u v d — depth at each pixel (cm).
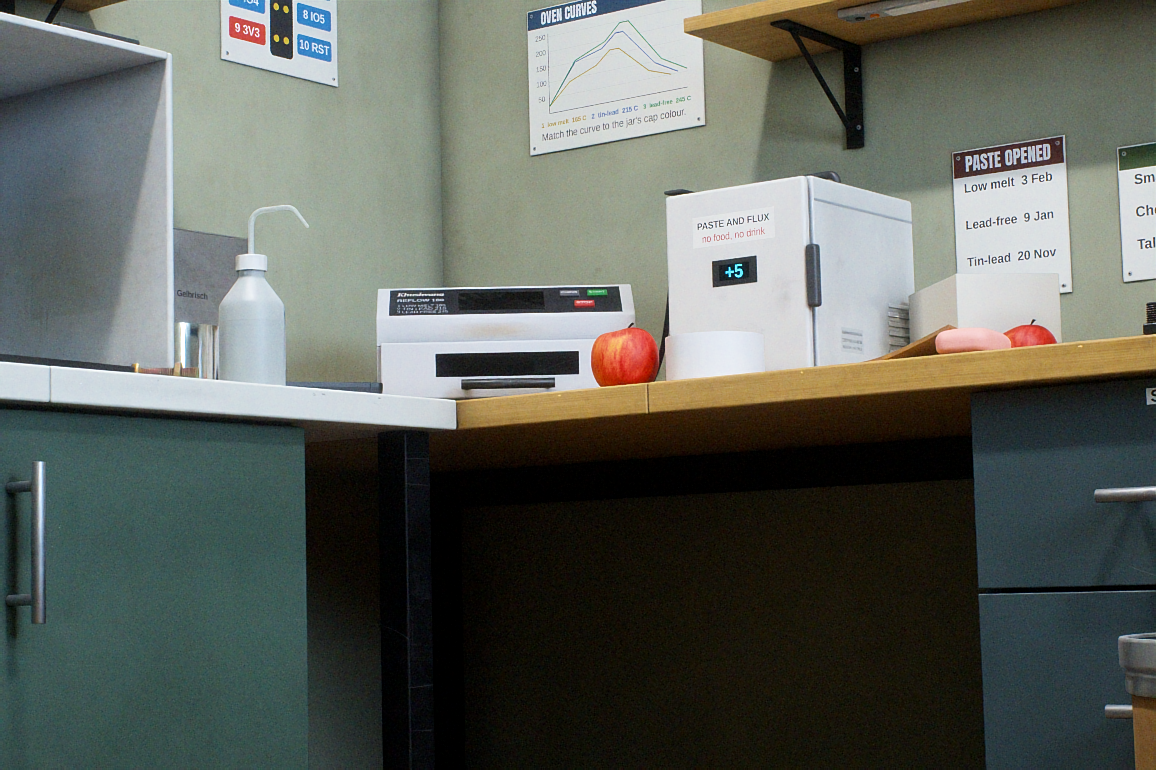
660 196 297.1
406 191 315.1
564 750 301.1
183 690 200.5
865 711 273.0
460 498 306.2
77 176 224.5
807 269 240.0
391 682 227.1
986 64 268.4
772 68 287.4
